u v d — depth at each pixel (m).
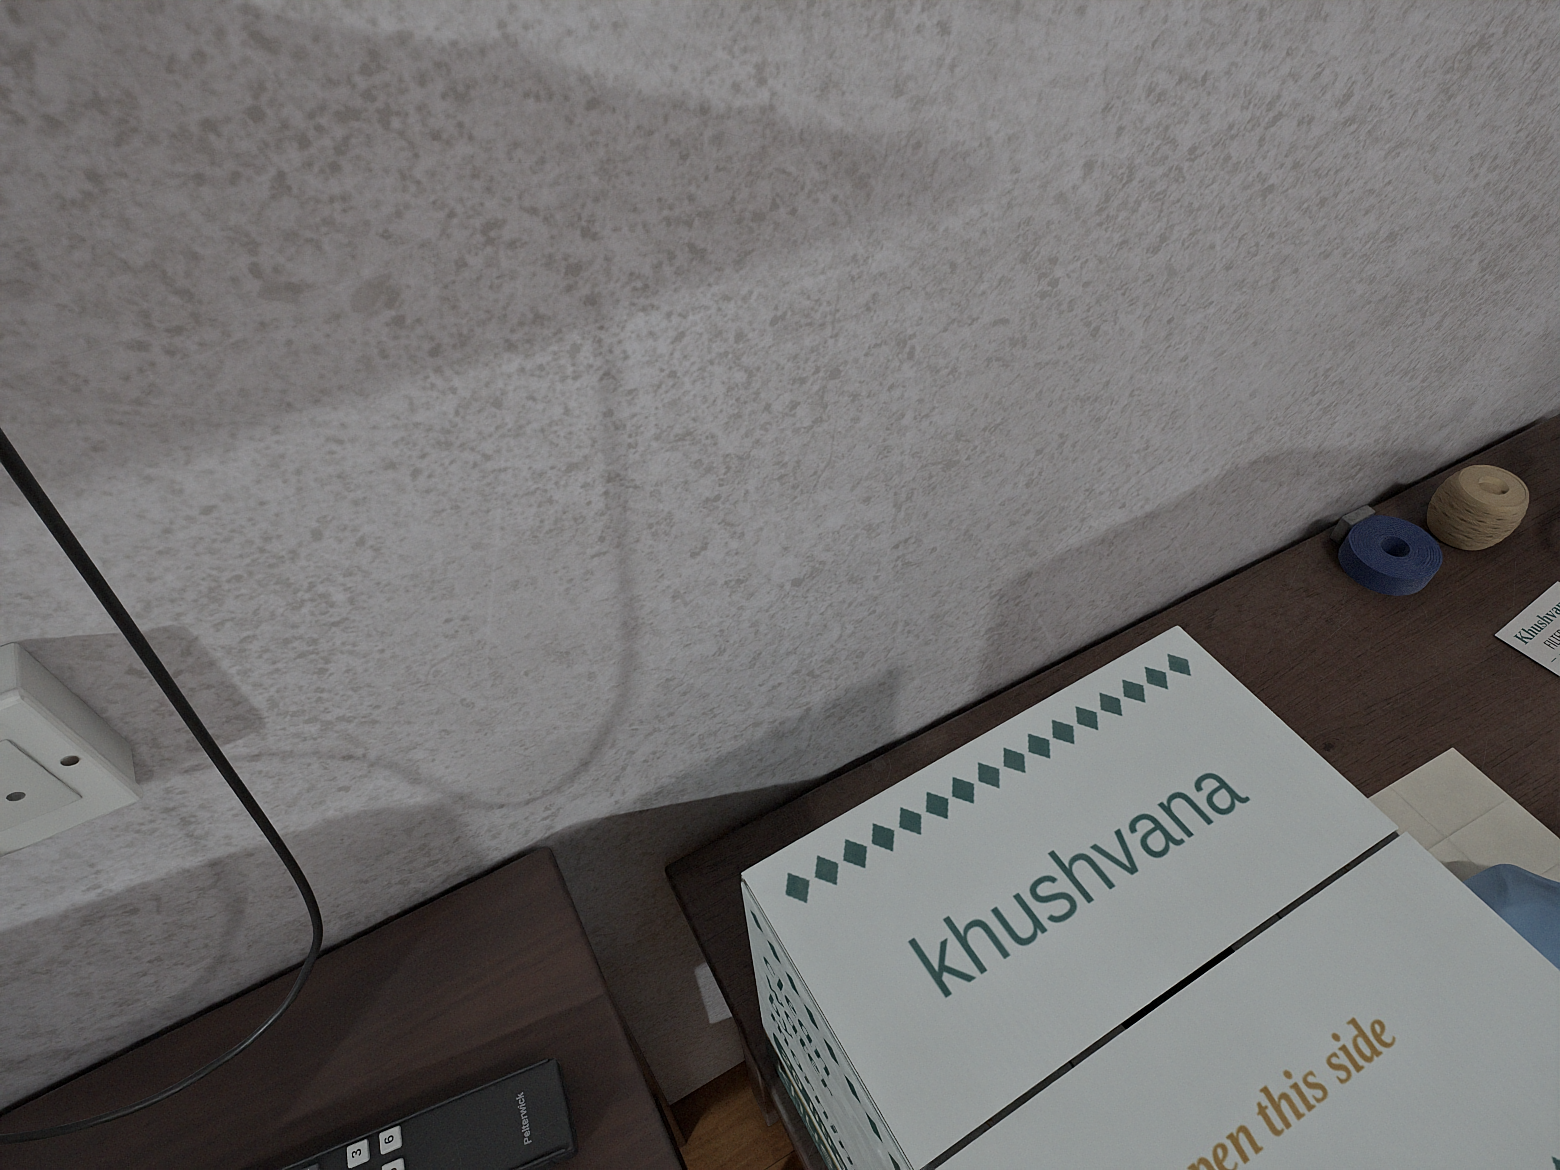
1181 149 0.530
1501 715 0.862
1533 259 0.832
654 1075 1.210
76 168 0.300
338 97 0.319
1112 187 0.523
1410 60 0.574
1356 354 0.796
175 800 0.497
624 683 0.615
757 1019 0.716
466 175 0.355
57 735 0.395
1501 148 0.687
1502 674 0.888
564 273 0.400
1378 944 0.435
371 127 0.329
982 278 0.522
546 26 0.334
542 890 0.656
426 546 0.462
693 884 0.781
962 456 0.626
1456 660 0.898
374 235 0.353
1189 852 0.463
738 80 0.380
